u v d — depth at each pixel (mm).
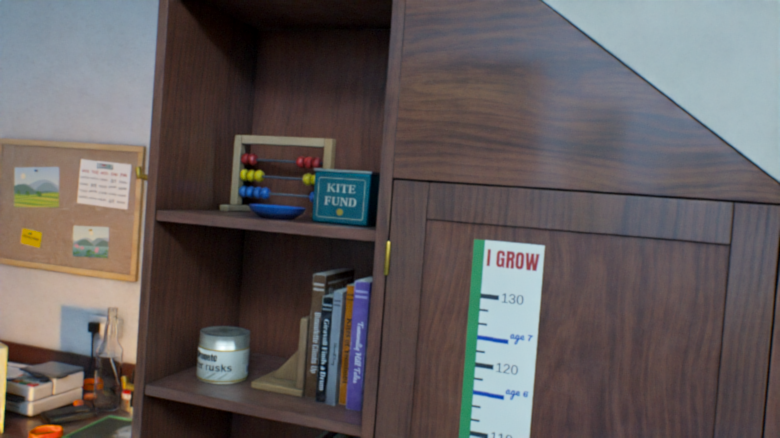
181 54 1167
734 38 853
